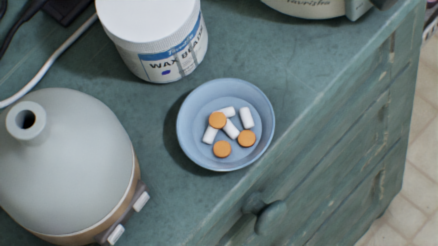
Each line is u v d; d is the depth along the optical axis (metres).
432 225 1.670
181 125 0.873
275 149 0.878
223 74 0.904
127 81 0.913
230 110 0.877
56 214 0.781
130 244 0.861
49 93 0.801
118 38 0.828
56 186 0.770
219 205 0.864
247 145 0.867
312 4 0.865
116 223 0.839
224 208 0.868
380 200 1.503
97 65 0.921
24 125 0.760
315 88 0.890
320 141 1.044
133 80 0.912
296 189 1.090
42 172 0.766
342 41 0.902
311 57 0.900
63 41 0.934
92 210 0.792
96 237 0.836
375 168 1.329
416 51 1.119
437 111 1.736
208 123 0.882
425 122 1.731
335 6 0.872
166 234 0.860
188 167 0.878
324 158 1.098
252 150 0.869
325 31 0.907
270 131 0.860
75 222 0.794
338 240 1.452
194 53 0.882
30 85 0.916
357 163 1.266
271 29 0.914
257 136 0.873
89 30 0.934
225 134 0.877
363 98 1.061
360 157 1.227
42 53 0.932
